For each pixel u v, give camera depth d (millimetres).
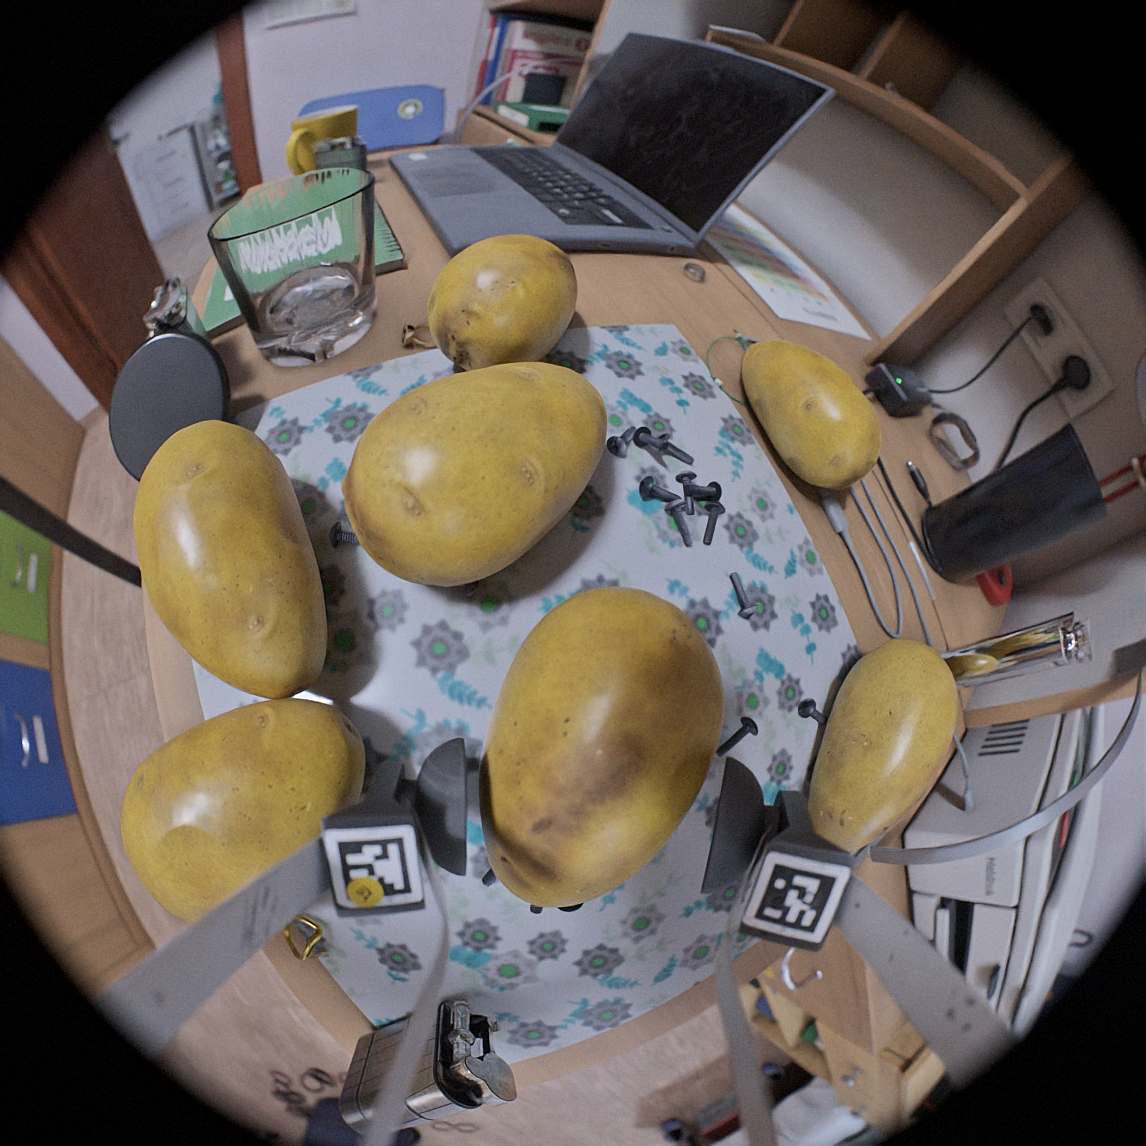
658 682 90
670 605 112
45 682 367
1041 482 134
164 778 55
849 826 117
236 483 88
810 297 345
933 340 301
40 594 413
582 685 90
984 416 290
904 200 230
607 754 83
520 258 133
